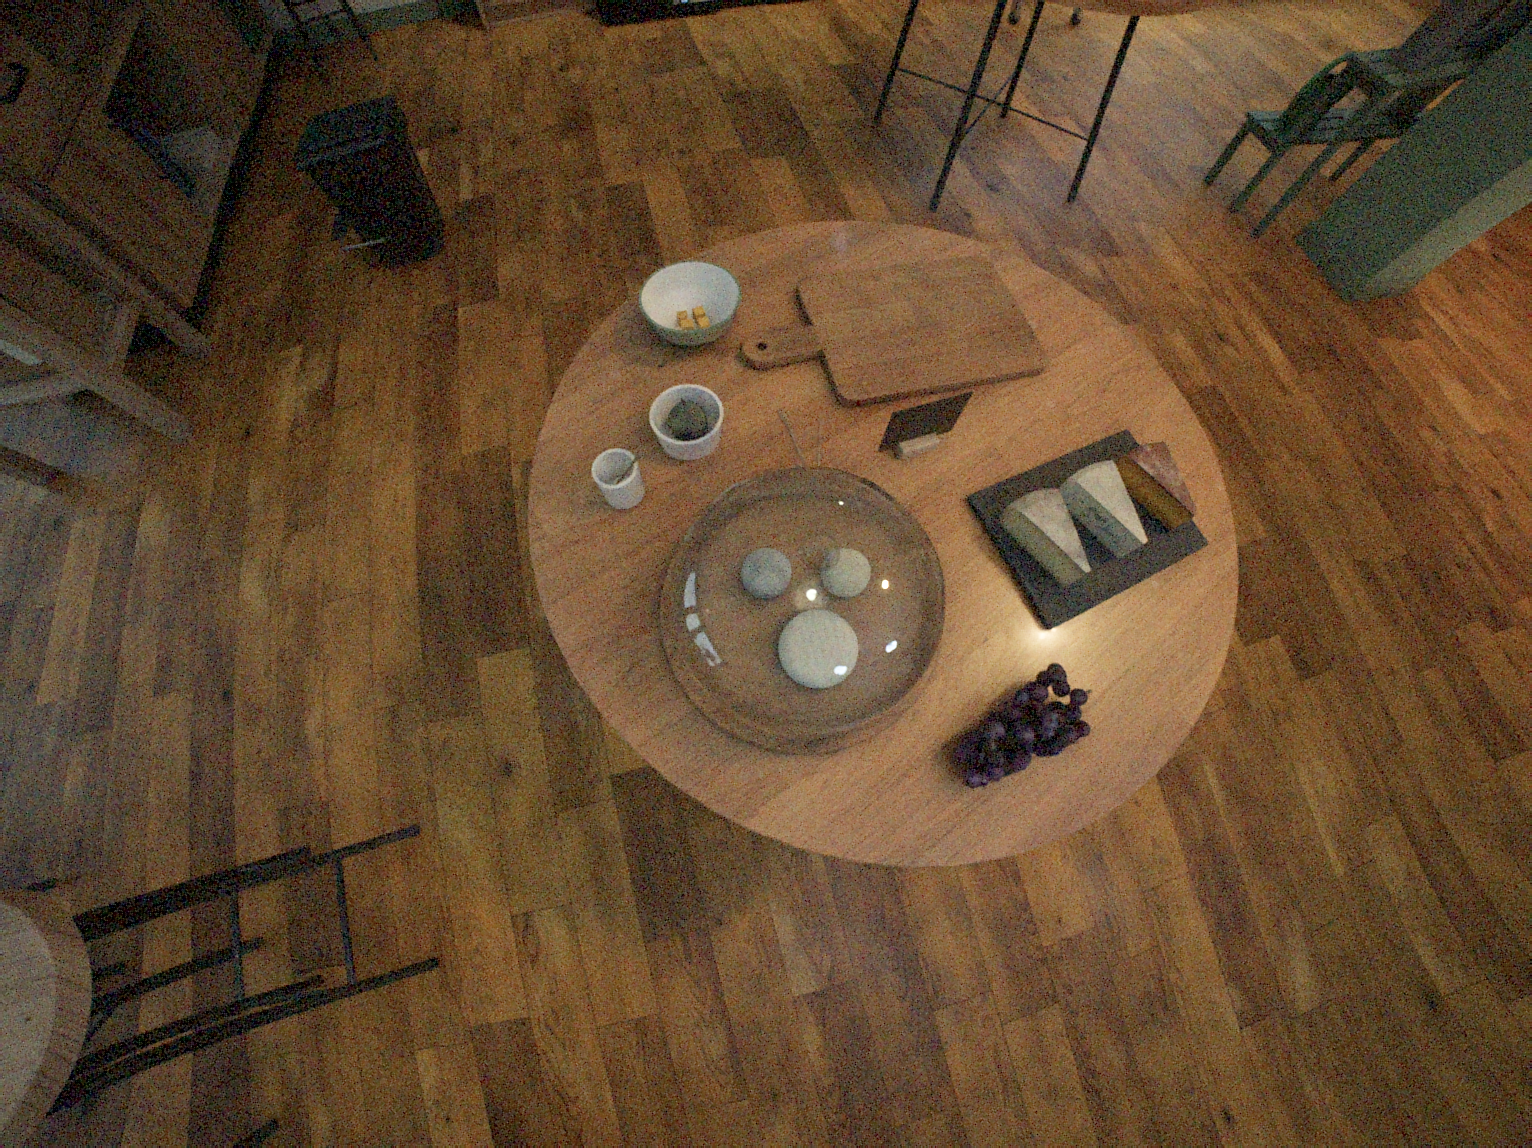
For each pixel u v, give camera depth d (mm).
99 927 520
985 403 676
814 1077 1007
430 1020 1023
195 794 1156
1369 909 1092
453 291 1680
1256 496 1467
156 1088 948
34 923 458
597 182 1864
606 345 699
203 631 1293
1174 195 1937
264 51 2115
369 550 1375
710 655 549
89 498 1427
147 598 1321
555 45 2248
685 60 2180
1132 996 1050
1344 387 1628
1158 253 1804
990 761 494
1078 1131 960
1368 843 1144
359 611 1320
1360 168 2103
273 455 1473
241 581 1342
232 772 1178
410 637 1300
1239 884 1122
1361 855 1135
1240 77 2340
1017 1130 965
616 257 1726
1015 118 2070
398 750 1211
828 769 532
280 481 1444
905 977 1073
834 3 2416
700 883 1134
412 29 2360
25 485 1443
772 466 641
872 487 634
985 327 696
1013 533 597
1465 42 1416
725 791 524
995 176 1915
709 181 1864
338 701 1244
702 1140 962
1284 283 1791
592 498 625
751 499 606
